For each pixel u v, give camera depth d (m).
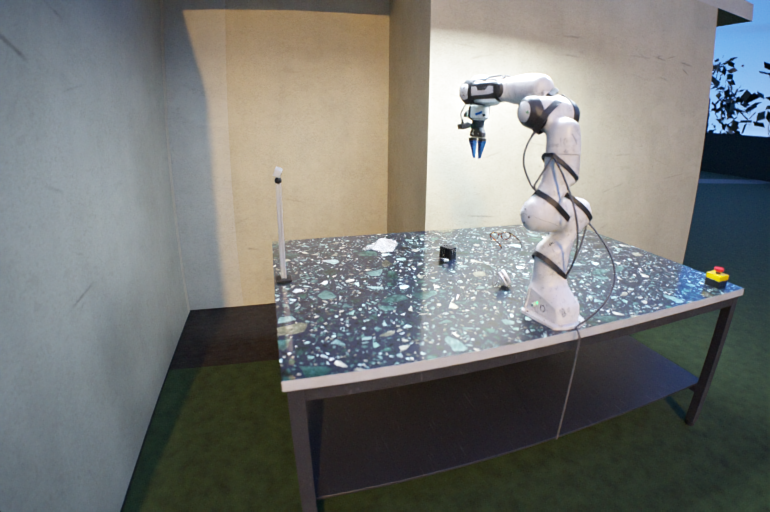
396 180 2.830
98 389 1.239
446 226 2.392
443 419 1.503
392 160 2.889
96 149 1.376
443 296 1.432
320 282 1.546
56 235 1.065
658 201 2.880
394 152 2.830
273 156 2.760
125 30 1.646
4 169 0.820
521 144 2.390
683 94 2.687
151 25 2.051
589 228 2.728
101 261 1.388
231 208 2.770
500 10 2.124
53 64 1.039
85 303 1.225
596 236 2.245
